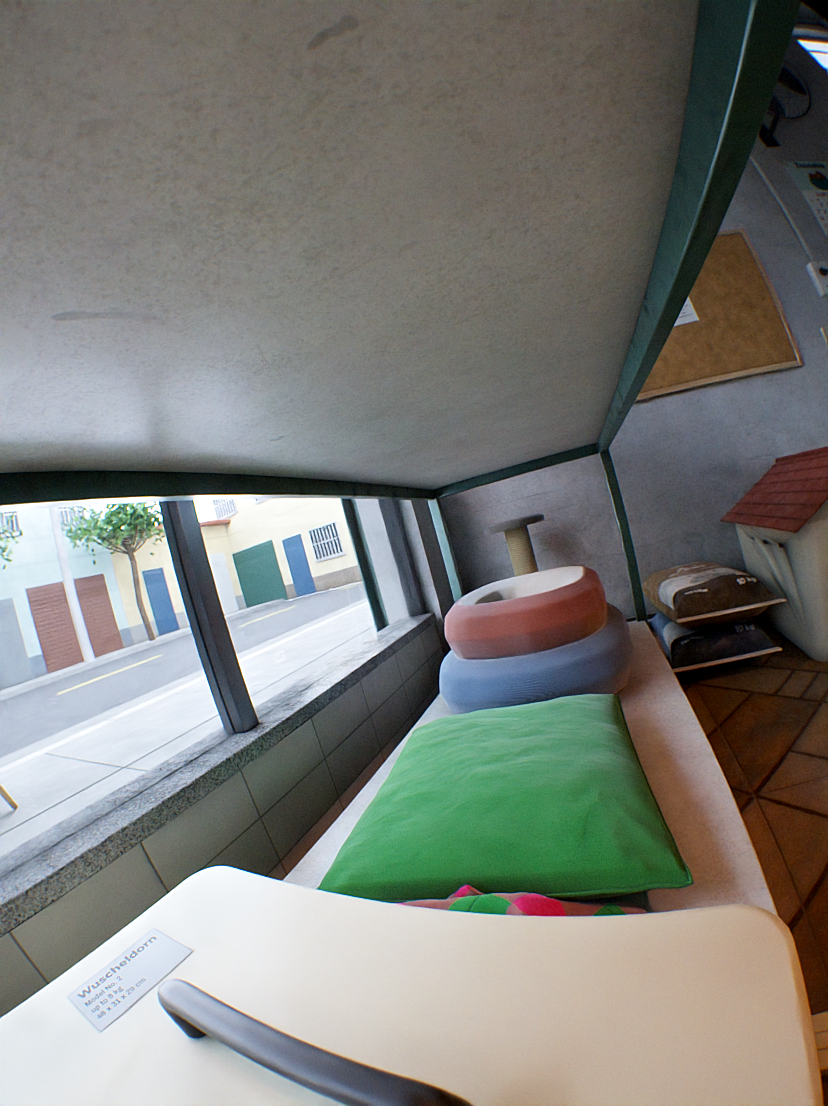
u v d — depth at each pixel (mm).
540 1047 114
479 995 151
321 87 84
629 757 430
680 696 650
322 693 827
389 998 160
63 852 361
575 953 158
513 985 151
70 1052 114
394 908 228
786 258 951
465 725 616
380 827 437
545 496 1561
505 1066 109
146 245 136
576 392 564
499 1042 122
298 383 342
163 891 435
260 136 101
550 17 56
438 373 400
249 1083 113
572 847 328
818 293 929
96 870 363
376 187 144
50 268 121
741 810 507
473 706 774
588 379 509
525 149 127
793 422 1116
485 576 1711
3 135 52
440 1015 144
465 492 1679
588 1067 97
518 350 378
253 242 161
